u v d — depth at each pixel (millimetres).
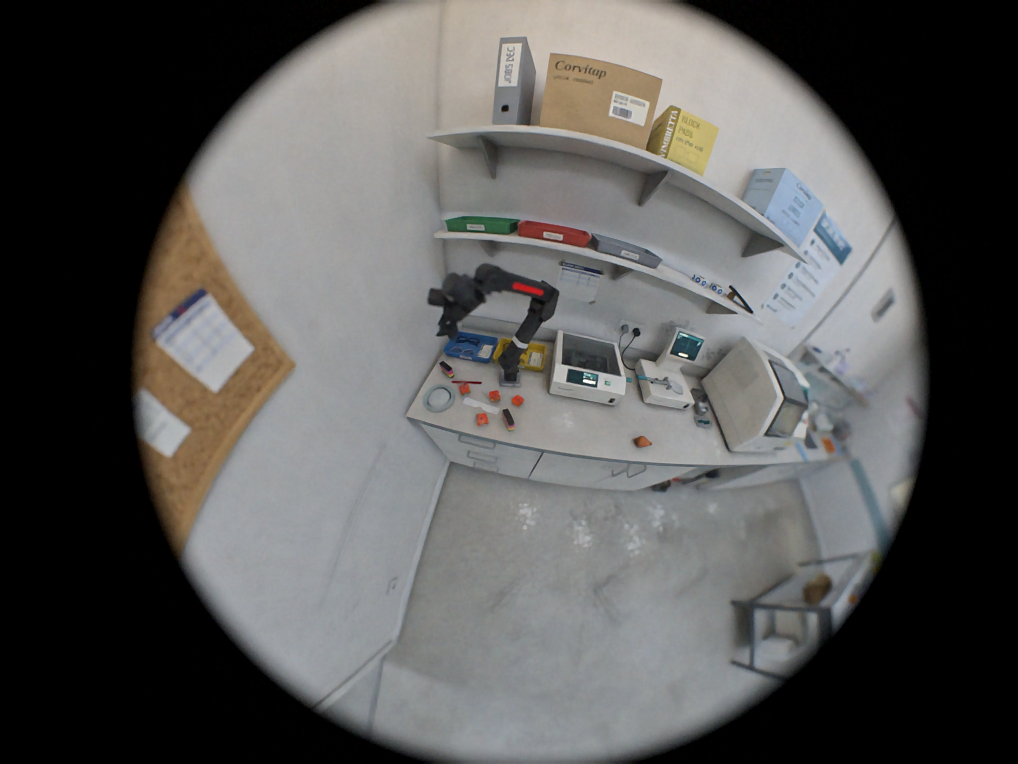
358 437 497
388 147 290
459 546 1014
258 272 153
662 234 596
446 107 338
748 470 938
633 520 1220
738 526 1089
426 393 773
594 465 861
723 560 907
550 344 1090
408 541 810
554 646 617
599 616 753
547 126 305
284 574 158
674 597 783
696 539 1073
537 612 775
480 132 319
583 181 523
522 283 524
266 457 200
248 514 132
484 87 291
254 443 178
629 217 584
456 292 430
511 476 1399
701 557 963
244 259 120
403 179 401
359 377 485
